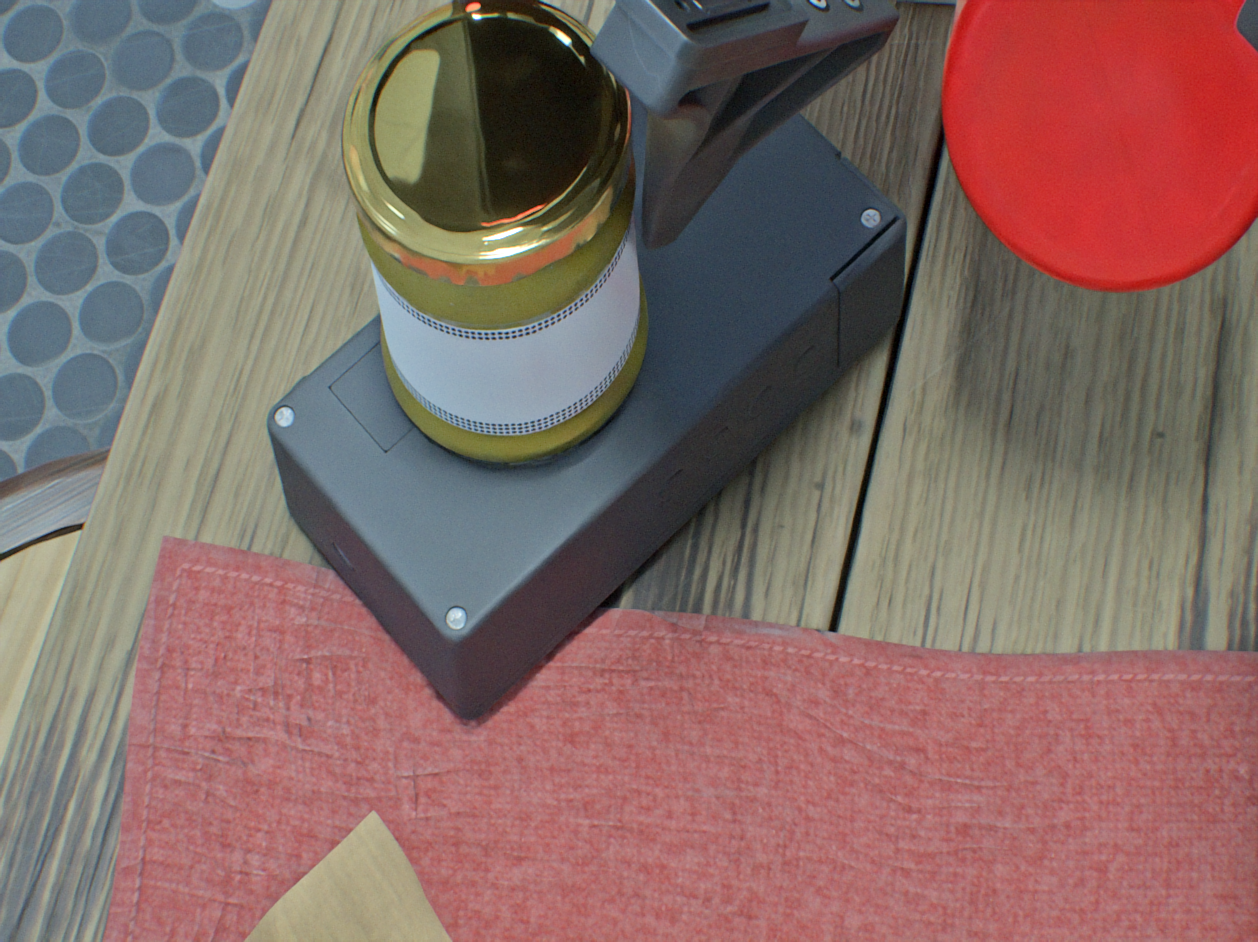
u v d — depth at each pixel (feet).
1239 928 2.246
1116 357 2.485
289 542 2.413
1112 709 2.332
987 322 2.502
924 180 2.571
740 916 2.259
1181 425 2.454
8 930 2.259
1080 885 2.266
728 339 2.334
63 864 2.285
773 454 2.445
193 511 2.427
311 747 2.327
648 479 2.295
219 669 2.358
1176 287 2.517
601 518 2.273
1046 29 2.034
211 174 2.582
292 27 2.653
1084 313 2.506
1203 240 2.081
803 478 2.435
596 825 2.294
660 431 2.295
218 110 5.692
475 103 2.122
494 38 2.147
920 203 2.560
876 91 2.612
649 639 2.366
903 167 2.575
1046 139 2.079
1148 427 2.454
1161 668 2.348
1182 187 2.070
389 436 2.307
